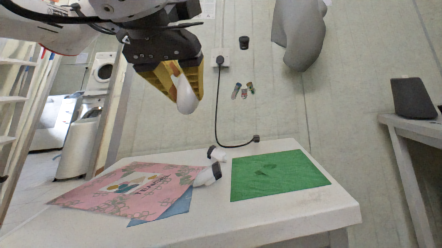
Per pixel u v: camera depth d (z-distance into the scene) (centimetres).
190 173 50.2
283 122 81.3
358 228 71.8
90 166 209.6
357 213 34.5
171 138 72.5
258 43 92.9
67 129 324.9
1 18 28.4
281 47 94.1
